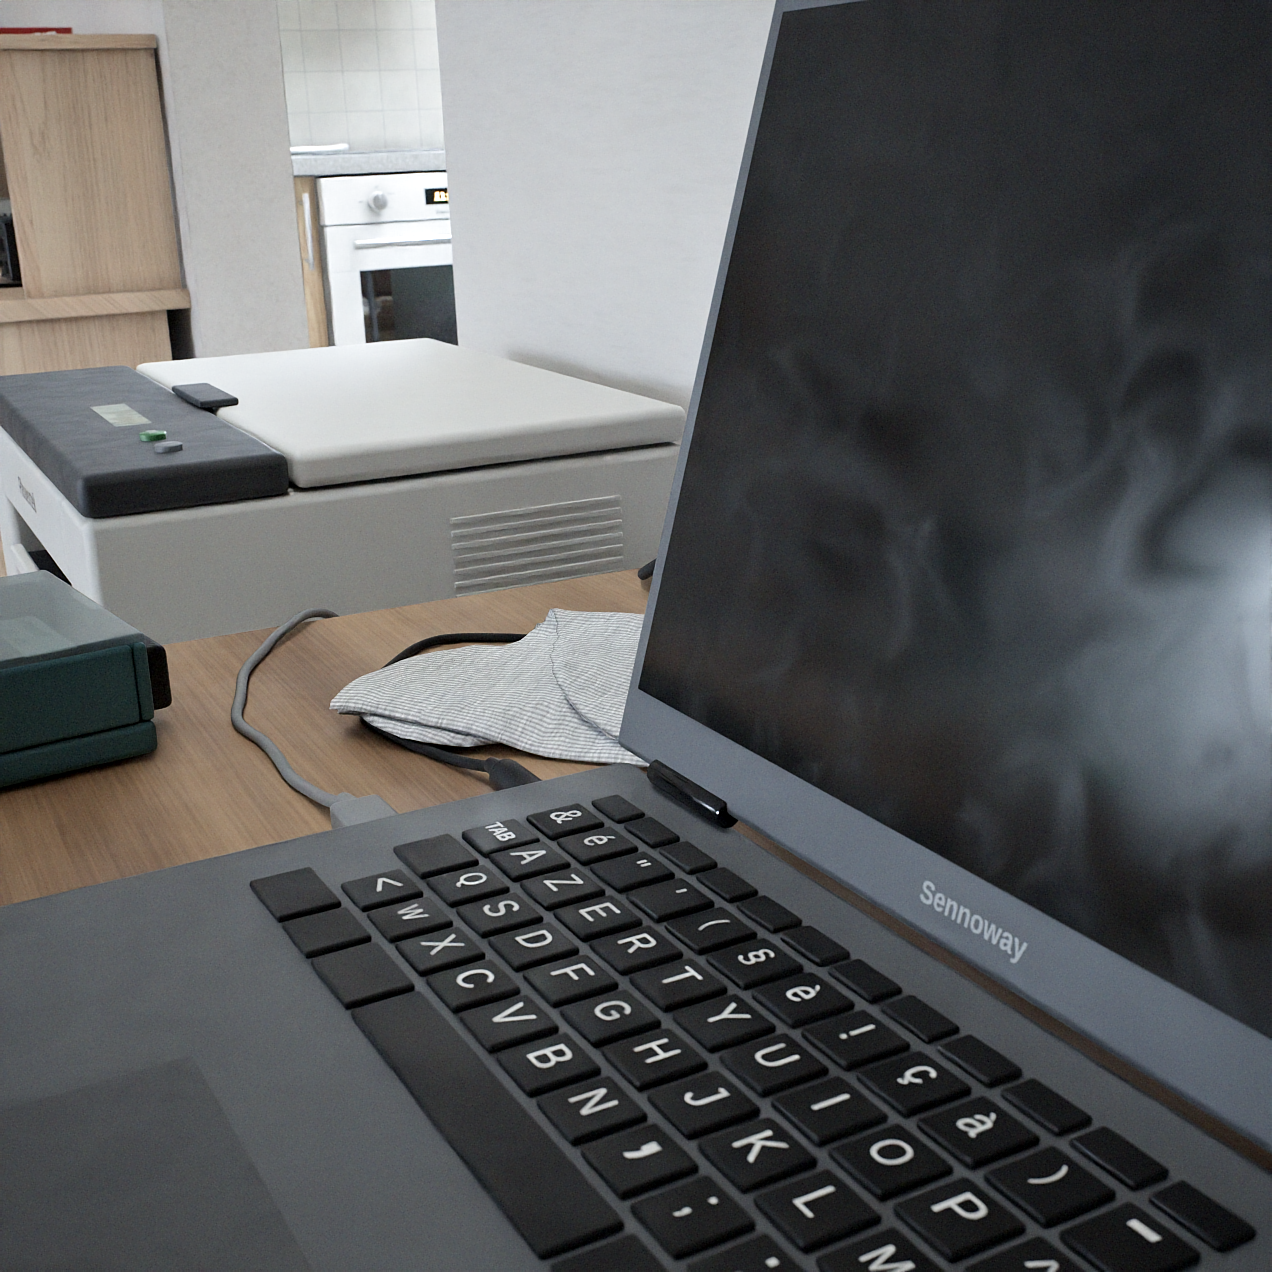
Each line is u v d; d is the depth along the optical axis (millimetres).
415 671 630
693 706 474
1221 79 334
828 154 445
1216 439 326
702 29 982
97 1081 348
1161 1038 323
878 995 366
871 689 407
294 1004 376
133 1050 359
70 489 823
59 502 874
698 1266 281
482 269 1350
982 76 395
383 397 1009
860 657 412
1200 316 332
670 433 938
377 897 421
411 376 1092
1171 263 340
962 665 381
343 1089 341
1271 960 303
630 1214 299
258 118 2285
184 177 2261
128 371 1163
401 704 593
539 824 462
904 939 395
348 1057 353
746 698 452
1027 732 361
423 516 884
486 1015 363
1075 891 345
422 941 398
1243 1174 304
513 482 903
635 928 400
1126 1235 285
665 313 1081
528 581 921
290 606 864
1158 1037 324
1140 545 339
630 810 469
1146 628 336
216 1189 310
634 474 934
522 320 1294
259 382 1090
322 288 3926
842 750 415
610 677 604
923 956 386
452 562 898
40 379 1139
